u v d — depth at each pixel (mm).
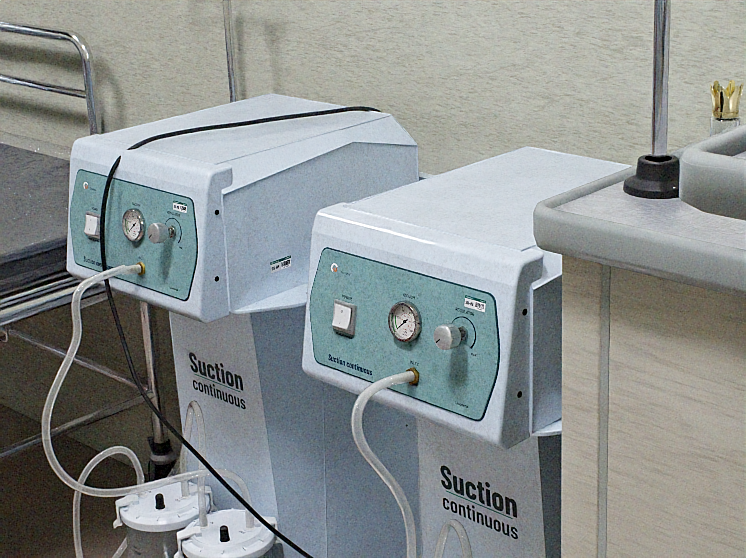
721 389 1269
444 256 1583
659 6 1325
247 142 2062
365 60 2392
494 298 1533
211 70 2688
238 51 2618
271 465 2198
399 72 2344
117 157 2057
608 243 1276
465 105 2262
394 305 1629
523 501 1762
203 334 2216
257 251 2006
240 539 2164
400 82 2349
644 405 1336
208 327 2201
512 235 1595
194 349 2248
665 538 1363
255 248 2002
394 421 2336
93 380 3306
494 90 2211
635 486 1371
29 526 3044
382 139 2161
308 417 2222
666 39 1335
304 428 2222
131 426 3243
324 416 2237
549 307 1558
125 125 2935
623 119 2055
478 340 1554
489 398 1552
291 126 2146
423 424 1854
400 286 1630
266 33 2549
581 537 1440
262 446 2200
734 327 1242
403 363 1639
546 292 1548
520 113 2187
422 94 2321
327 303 1720
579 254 1305
